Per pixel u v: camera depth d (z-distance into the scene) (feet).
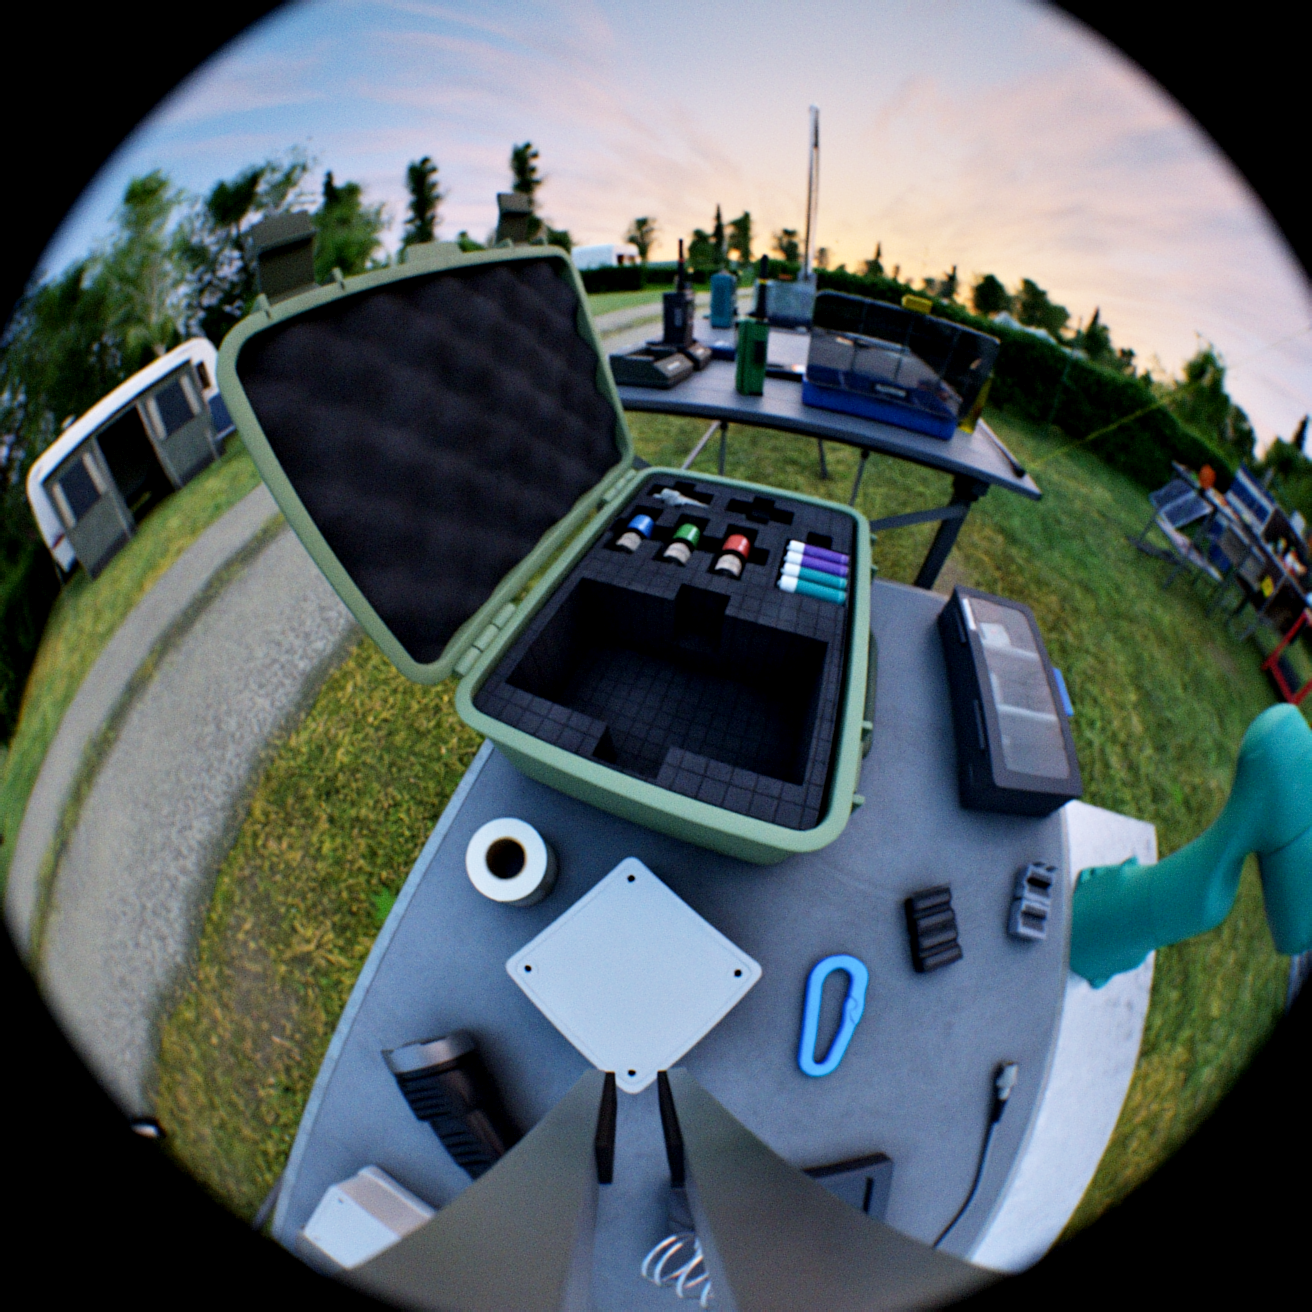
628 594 0.953
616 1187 0.286
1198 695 2.805
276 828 2.314
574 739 0.688
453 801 0.862
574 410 1.065
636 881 0.625
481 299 0.687
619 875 0.633
